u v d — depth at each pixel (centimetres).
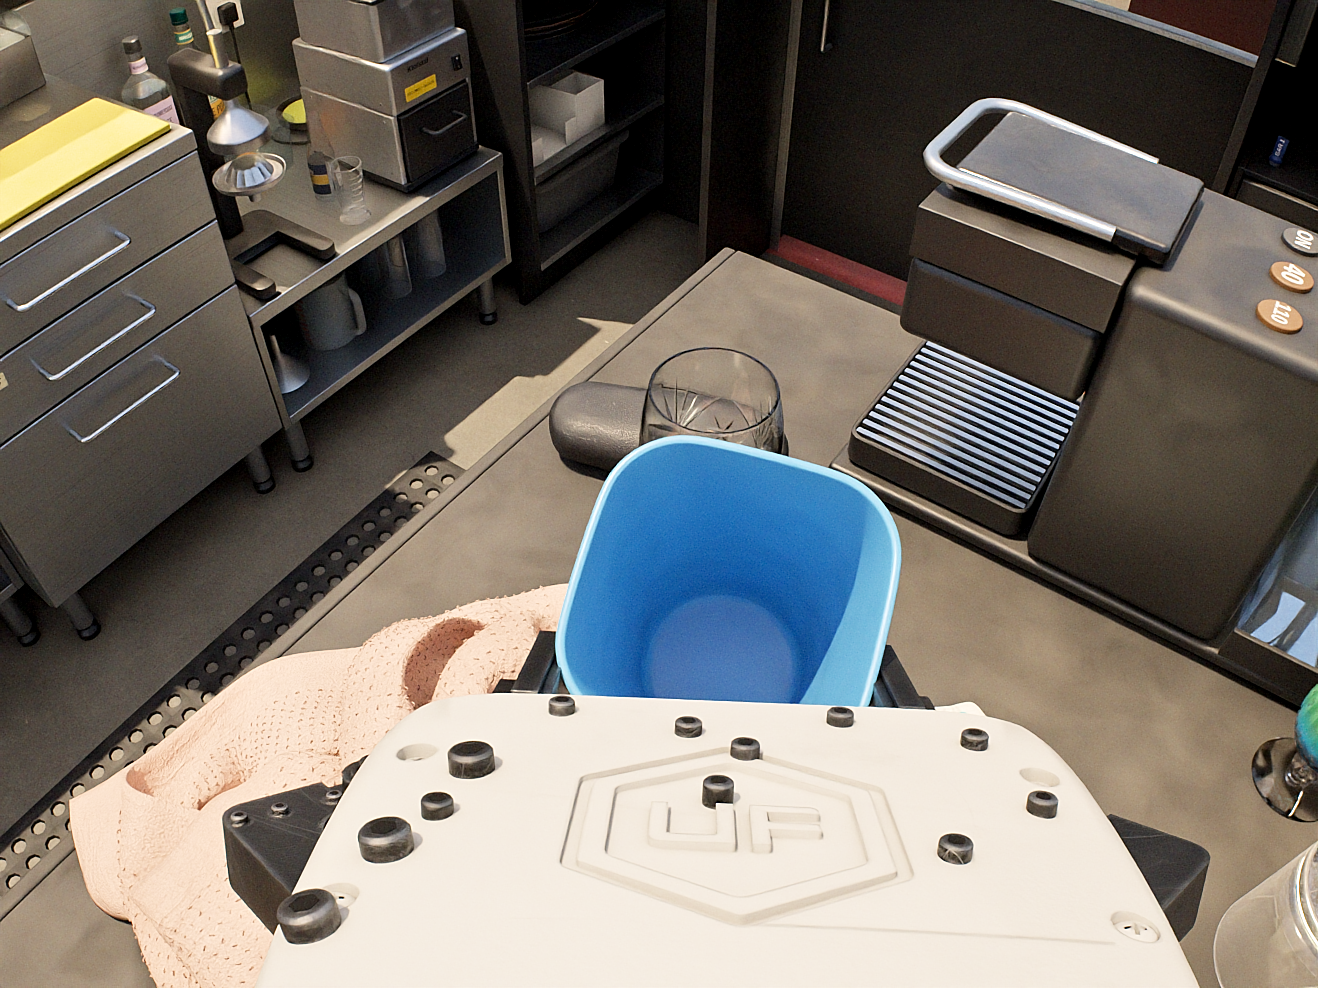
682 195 248.7
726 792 12.2
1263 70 130.8
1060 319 51.2
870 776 13.0
